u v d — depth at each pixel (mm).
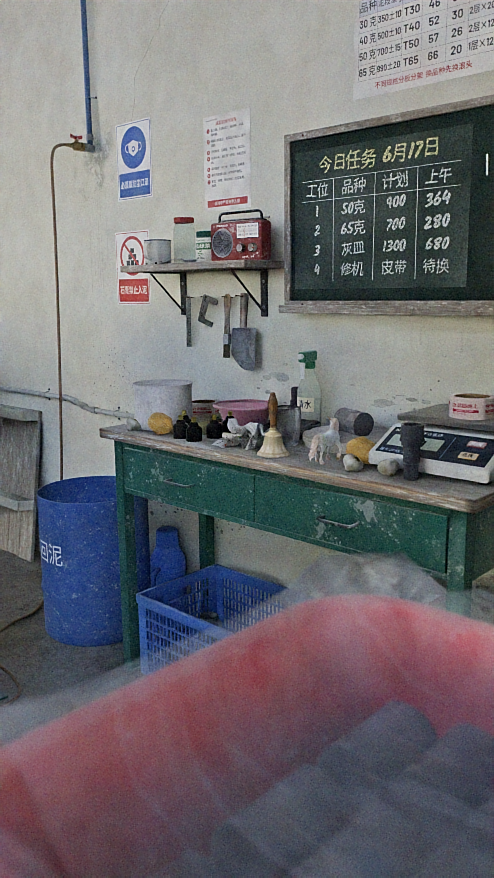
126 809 575
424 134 1919
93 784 555
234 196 2409
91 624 2581
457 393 1798
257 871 543
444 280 1939
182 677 623
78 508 2503
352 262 2123
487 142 1811
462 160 1860
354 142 2063
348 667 763
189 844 618
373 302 2086
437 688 722
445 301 1937
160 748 602
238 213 2274
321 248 2190
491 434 1670
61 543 2543
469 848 529
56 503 2521
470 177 1852
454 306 1865
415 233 1976
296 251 2254
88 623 2580
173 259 2396
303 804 581
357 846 534
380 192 2030
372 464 1791
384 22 1964
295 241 2251
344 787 655
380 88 1999
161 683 610
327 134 2110
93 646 2602
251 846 544
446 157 1887
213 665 648
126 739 579
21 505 3370
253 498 1946
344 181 2103
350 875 511
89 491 2883
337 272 2163
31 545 3435
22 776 512
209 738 640
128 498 2347
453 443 1669
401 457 1691
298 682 726
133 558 2391
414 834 557
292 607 749
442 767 620
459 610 1575
